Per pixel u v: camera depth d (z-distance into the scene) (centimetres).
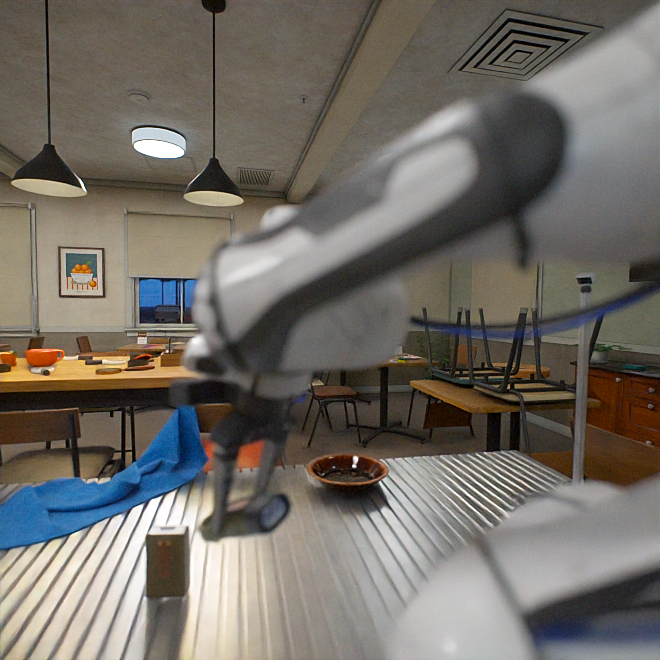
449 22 225.4
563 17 220.6
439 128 19.4
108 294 523.3
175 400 44.3
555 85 18.1
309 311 24.6
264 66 268.5
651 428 287.3
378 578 80.7
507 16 219.0
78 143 399.8
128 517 102.9
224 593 77.8
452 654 18.2
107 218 518.7
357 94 276.7
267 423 44.8
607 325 363.9
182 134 376.2
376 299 32.4
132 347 472.7
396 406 524.6
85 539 93.0
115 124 356.9
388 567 84.2
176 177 502.3
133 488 112.6
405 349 614.6
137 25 230.5
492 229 18.7
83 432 403.8
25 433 126.4
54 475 141.4
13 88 299.2
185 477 123.5
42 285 506.7
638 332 336.1
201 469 137.2
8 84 293.8
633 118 16.5
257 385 40.6
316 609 72.2
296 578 82.3
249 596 75.3
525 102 17.4
